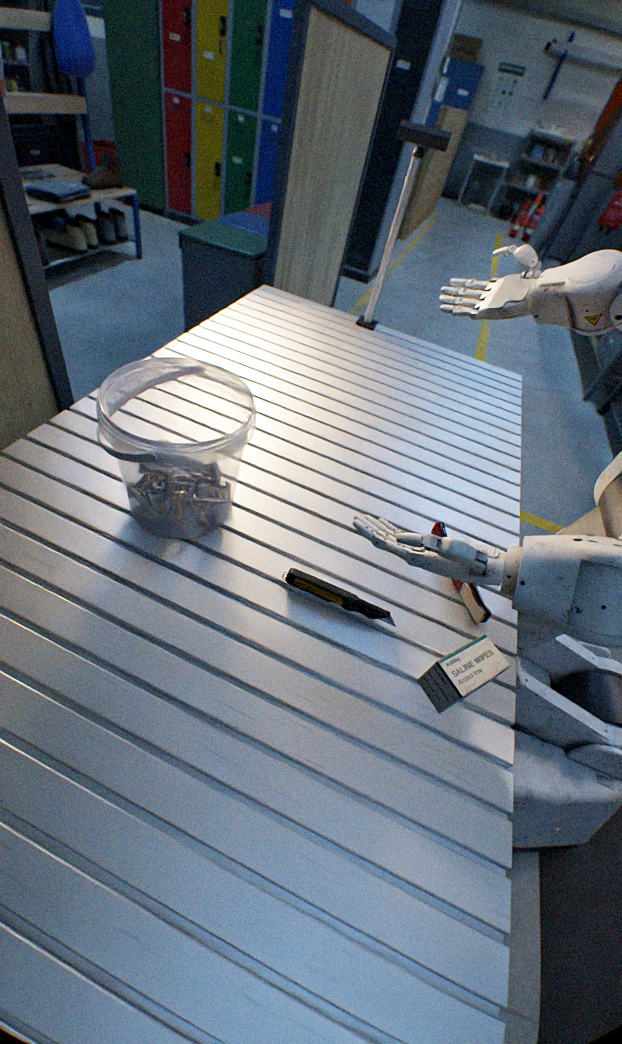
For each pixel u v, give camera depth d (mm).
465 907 405
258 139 3378
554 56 6558
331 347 1166
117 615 539
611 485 638
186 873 384
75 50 2381
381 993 355
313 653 554
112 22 3221
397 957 381
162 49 3224
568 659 966
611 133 4620
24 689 461
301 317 1268
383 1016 346
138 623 537
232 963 352
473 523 783
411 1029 343
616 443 2648
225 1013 332
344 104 1796
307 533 693
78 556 587
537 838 946
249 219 2121
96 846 385
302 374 1038
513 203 7878
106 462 717
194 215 3943
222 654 531
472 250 5527
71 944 341
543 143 7230
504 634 629
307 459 820
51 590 557
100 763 429
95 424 777
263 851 405
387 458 869
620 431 2542
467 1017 354
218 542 647
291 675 529
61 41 2314
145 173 3857
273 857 404
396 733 504
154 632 533
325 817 433
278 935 368
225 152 3519
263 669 527
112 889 373
